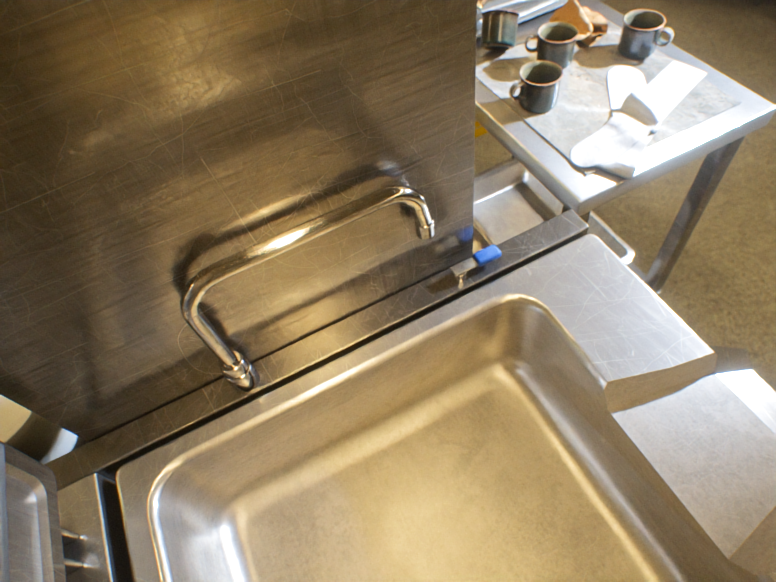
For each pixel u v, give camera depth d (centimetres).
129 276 52.9
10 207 42.1
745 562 55.5
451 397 88.3
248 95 44.8
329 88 47.9
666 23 266.9
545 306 73.7
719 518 59.5
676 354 67.5
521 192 176.4
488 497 79.0
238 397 70.8
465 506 78.6
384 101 51.9
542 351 79.9
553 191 95.7
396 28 46.6
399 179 60.9
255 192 52.7
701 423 65.8
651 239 189.5
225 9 38.9
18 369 54.9
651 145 95.3
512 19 110.1
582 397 73.8
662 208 197.2
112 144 42.3
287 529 79.5
